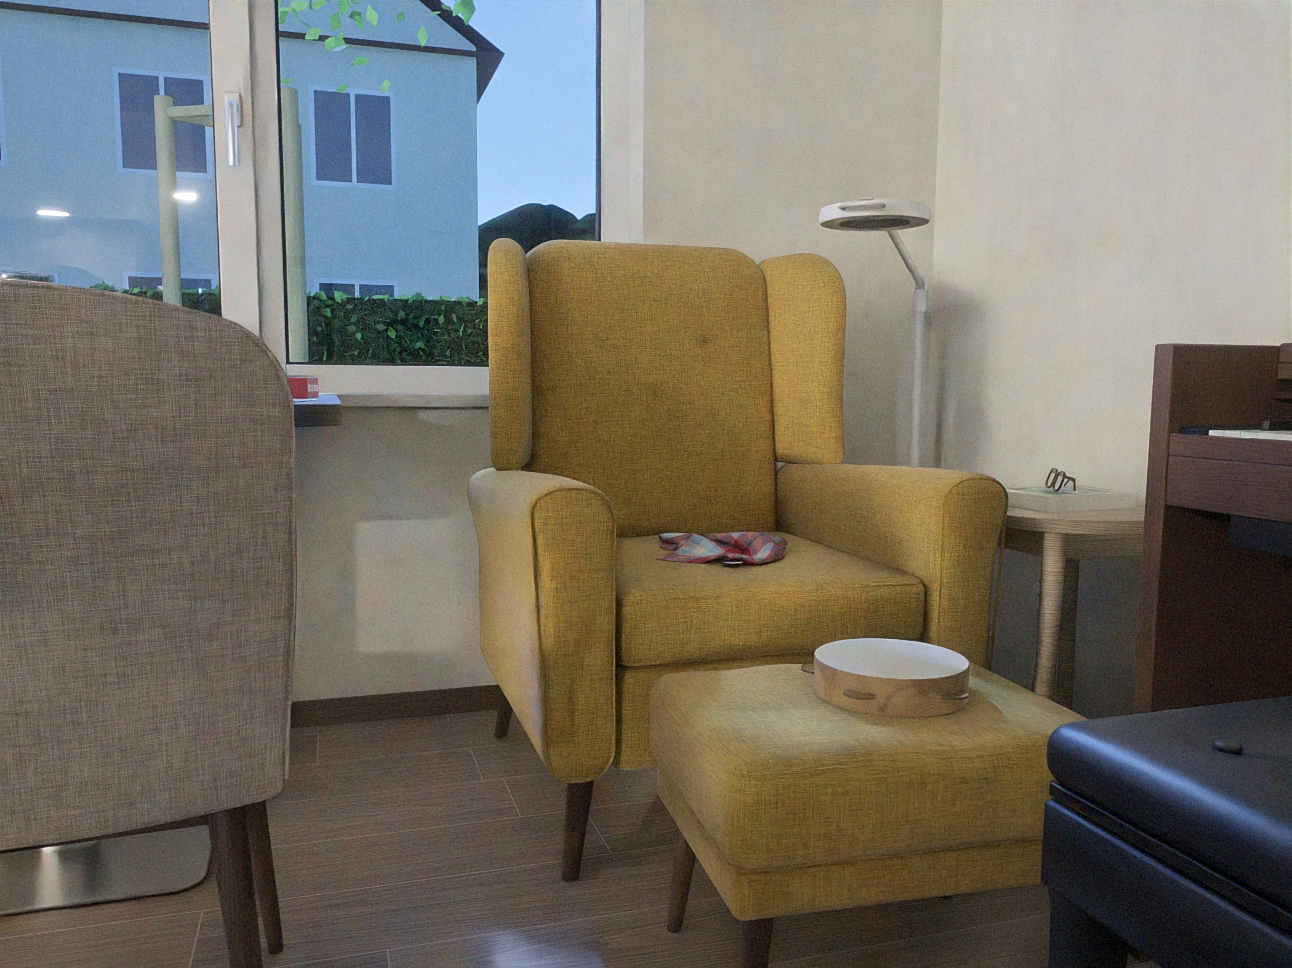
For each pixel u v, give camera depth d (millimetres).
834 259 2550
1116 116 2016
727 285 2243
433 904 1504
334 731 2244
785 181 2488
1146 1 1935
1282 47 1665
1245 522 1205
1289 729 794
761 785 1068
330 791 1916
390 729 2259
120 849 1650
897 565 1795
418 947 1390
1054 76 2182
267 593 927
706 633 1564
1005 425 2371
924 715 1212
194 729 917
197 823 975
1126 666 2029
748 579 1627
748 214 2468
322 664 2277
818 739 1139
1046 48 2204
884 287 2601
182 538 863
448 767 2039
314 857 1650
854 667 1253
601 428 2134
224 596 901
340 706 2286
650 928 1442
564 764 1510
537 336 2114
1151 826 719
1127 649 2025
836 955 1377
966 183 2490
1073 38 2124
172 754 911
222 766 940
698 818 1193
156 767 906
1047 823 829
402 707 2329
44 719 854
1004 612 2393
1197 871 687
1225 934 665
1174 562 1327
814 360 2163
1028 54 2260
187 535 864
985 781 1125
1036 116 2240
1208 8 1801
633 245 2210
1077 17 2112
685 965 1351
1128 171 1989
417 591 2324
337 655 2285
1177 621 1340
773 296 2267
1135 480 1993
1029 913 1490
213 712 924
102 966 1340
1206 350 1306
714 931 1435
